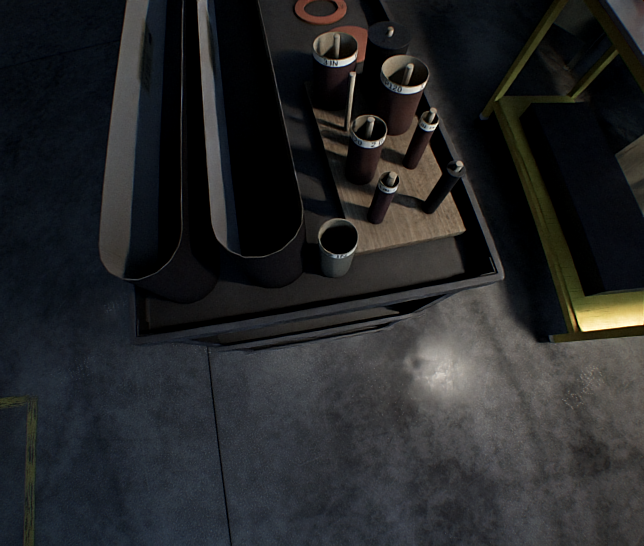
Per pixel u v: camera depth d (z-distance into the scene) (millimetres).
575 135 1215
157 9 658
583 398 1189
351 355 1282
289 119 590
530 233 1423
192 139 447
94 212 1534
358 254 491
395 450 1163
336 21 682
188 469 1161
